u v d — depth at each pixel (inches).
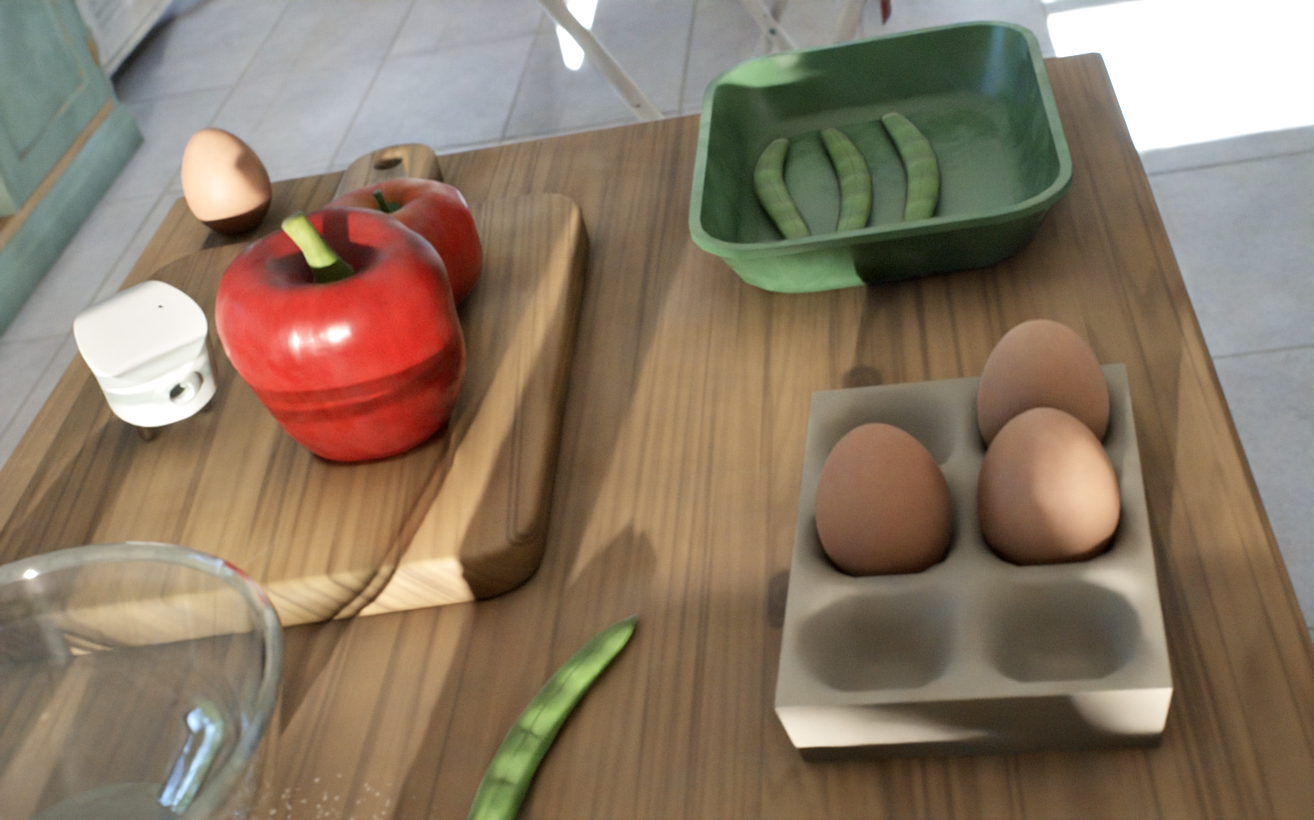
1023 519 20.43
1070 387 21.82
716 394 26.91
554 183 34.46
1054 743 19.34
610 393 27.56
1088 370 21.97
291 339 23.77
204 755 22.33
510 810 20.10
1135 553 20.33
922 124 33.15
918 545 20.90
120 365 26.14
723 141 32.25
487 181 35.18
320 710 22.60
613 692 21.74
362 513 24.73
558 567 24.09
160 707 23.32
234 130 135.23
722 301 29.25
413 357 24.37
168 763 22.34
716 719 20.96
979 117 32.90
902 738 19.56
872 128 33.45
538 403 26.22
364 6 153.75
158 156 133.94
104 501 26.43
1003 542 20.80
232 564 24.34
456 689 22.39
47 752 23.02
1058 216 29.32
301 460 26.25
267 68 145.47
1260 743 18.93
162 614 24.09
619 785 20.38
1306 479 75.01
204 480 26.34
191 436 27.52
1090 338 26.09
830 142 32.72
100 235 123.53
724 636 22.19
